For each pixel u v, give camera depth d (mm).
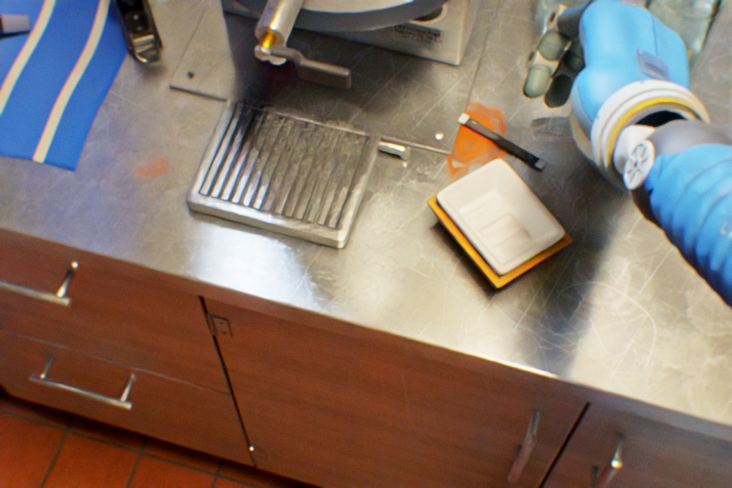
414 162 1122
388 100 1156
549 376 1002
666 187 660
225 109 1130
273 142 1109
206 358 1297
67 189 1104
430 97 1158
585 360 1009
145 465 1853
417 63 1182
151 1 1235
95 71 1181
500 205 1069
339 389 1252
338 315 1032
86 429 1886
